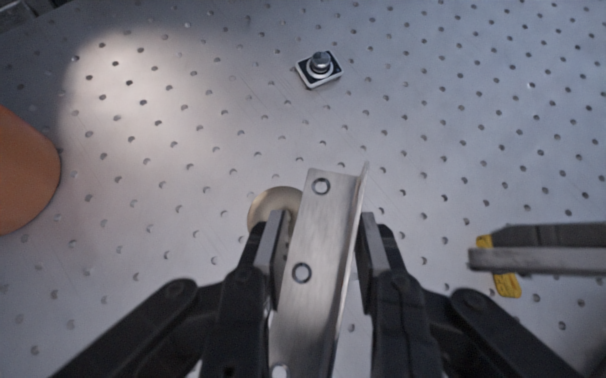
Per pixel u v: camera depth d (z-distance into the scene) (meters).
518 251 0.076
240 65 0.524
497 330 0.069
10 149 0.354
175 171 0.461
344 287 0.106
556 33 0.585
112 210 0.438
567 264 0.070
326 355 0.117
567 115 0.530
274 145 0.483
